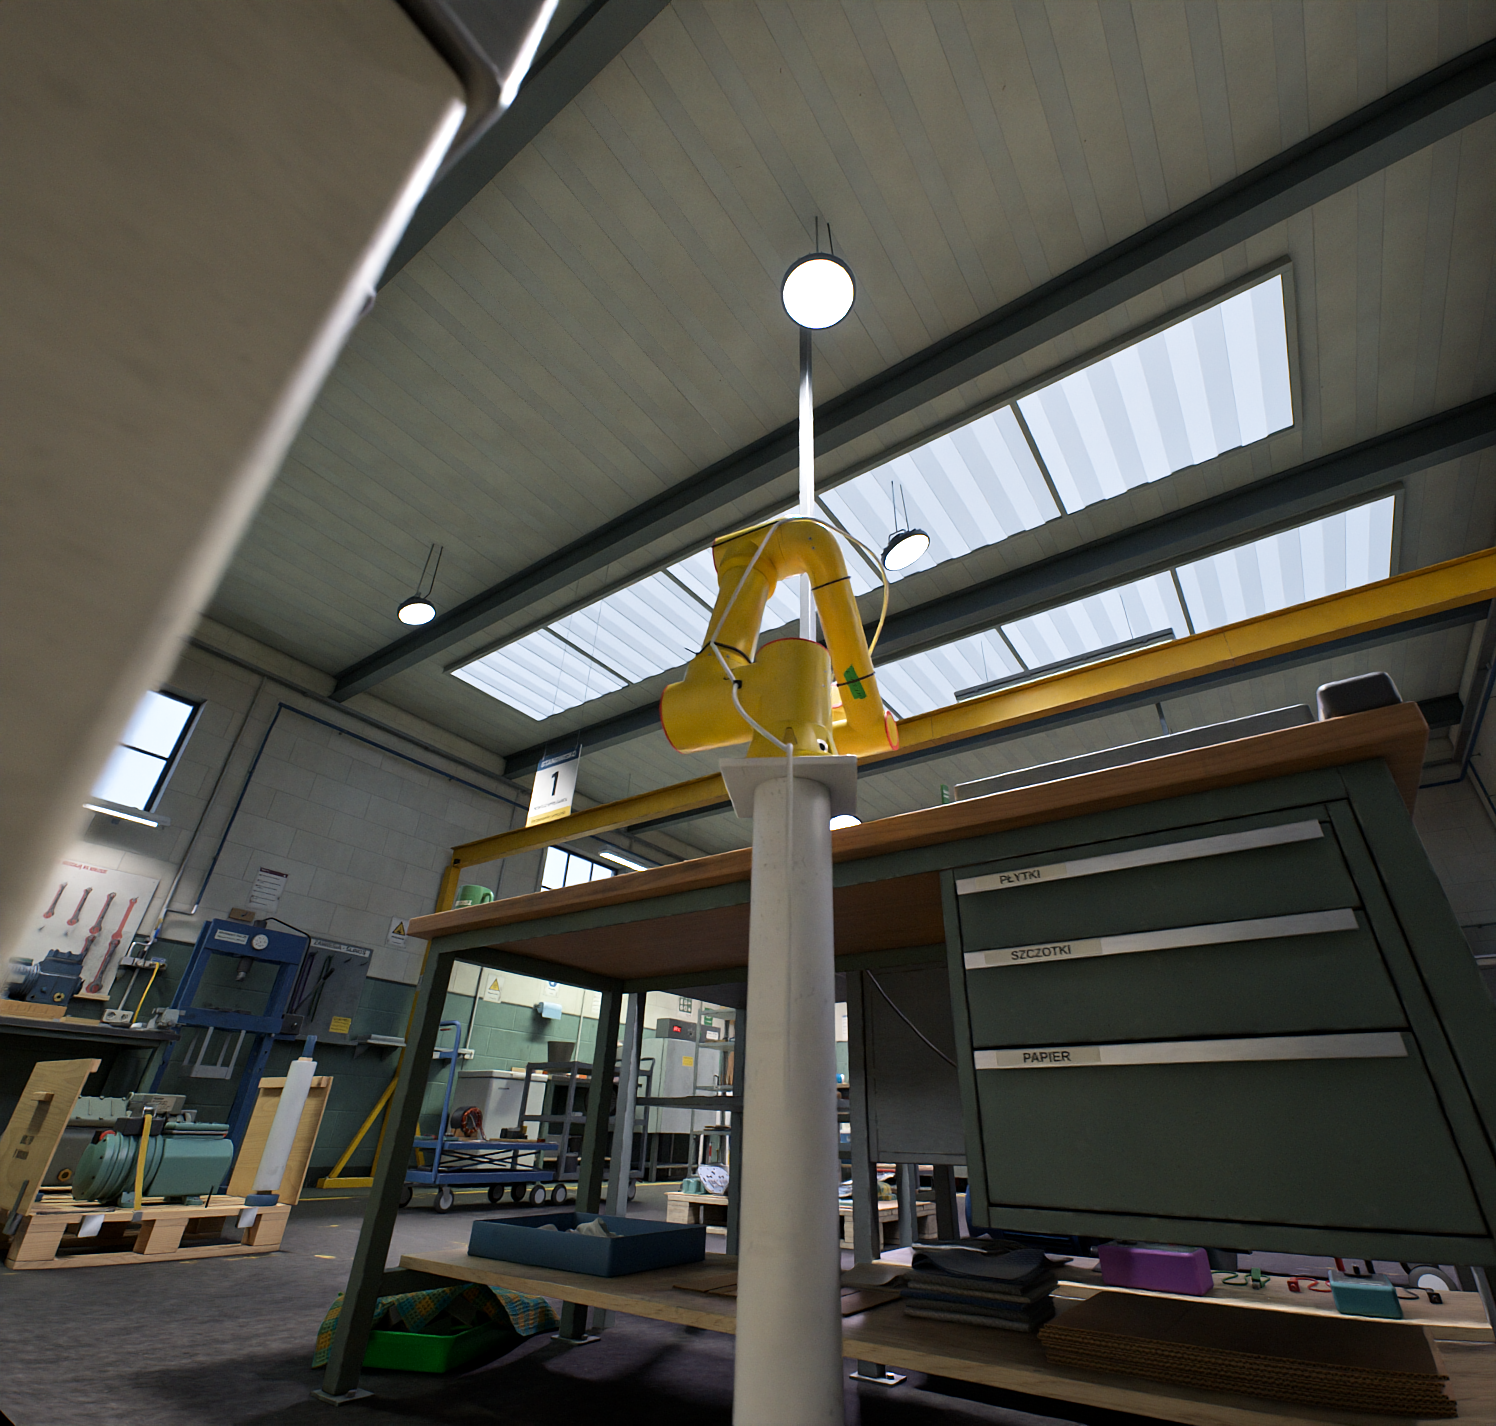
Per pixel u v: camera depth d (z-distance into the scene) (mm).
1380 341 3626
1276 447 4187
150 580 145
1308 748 833
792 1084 792
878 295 3491
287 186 198
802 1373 670
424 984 1666
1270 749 855
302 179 203
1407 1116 693
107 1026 4286
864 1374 1484
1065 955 900
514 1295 1716
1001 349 3458
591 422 4156
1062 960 928
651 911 1365
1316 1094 736
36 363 140
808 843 937
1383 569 4998
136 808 4843
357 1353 1338
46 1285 2017
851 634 1391
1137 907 905
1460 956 719
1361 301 3459
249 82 197
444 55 273
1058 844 993
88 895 4771
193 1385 1326
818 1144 770
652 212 3196
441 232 3285
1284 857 840
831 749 1011
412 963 6448
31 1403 1134
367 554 5155
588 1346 1657
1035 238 3253
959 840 1078
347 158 218
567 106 2870
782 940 873
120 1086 4655
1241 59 2700
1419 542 4814
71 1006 4571
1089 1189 808
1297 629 3586
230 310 175
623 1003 8336
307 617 5809
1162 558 4658
